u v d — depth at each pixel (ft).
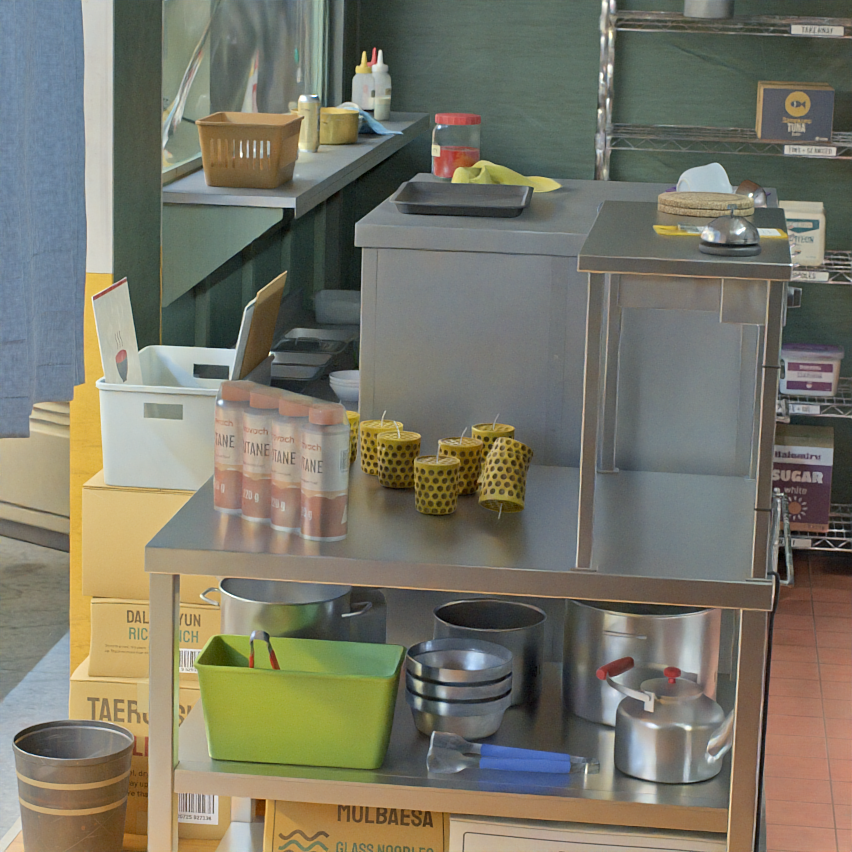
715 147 23.974
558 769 11.819
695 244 11.416
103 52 14.880
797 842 16.997
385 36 24.153
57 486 23.777
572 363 13.409
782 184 23.966
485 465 12.290
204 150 16.685
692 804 11.480
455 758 11.789
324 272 23.678
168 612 11.571
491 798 11.573
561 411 13.465
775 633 21.941
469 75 24.128
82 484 15.448
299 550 11.496
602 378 13.405
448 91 24.185
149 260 16.128
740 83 23.821
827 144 22.413
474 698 12.095
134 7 15.360
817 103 22.533
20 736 14.089
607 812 11.516
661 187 15.566
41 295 12.806
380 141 20.324
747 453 13.385
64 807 13.737
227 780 11.718
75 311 13.423
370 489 12.738
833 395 23.223
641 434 13.441
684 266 10.925
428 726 12.214
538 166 24.224
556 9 23.896
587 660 12.544
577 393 13.439
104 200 15.064
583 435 11.162
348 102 23.722
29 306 12.520
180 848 14.292
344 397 17.136
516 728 12.472
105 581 14.330
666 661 12.422
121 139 15.212
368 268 13.438
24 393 12.112
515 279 13.354
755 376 13.072
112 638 14.338
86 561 14.322
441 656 12.545
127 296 14.845
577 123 24.092
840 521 24.564
